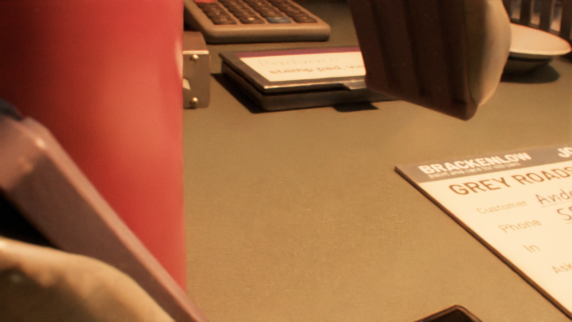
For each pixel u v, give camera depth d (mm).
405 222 211
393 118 311
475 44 64
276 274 178
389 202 225
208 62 297
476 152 276
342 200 224
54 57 96
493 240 199
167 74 122
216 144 265
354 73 331
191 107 305
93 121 106
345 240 198
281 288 172
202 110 304
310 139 277
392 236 202
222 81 351
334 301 168
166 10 116
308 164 252
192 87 301
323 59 355
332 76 323
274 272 179
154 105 119
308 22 461
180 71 131
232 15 465
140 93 113
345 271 182
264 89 299
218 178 234
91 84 103
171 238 137
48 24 94
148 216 125
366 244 197
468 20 62
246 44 438
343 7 615
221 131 279
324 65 343
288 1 526
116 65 106
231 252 187
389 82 75
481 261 190
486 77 67
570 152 279
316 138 279
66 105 101
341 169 249
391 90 75
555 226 210
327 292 171
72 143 104
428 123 307
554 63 462
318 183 236
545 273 181
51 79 97
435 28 62
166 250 135
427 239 202
